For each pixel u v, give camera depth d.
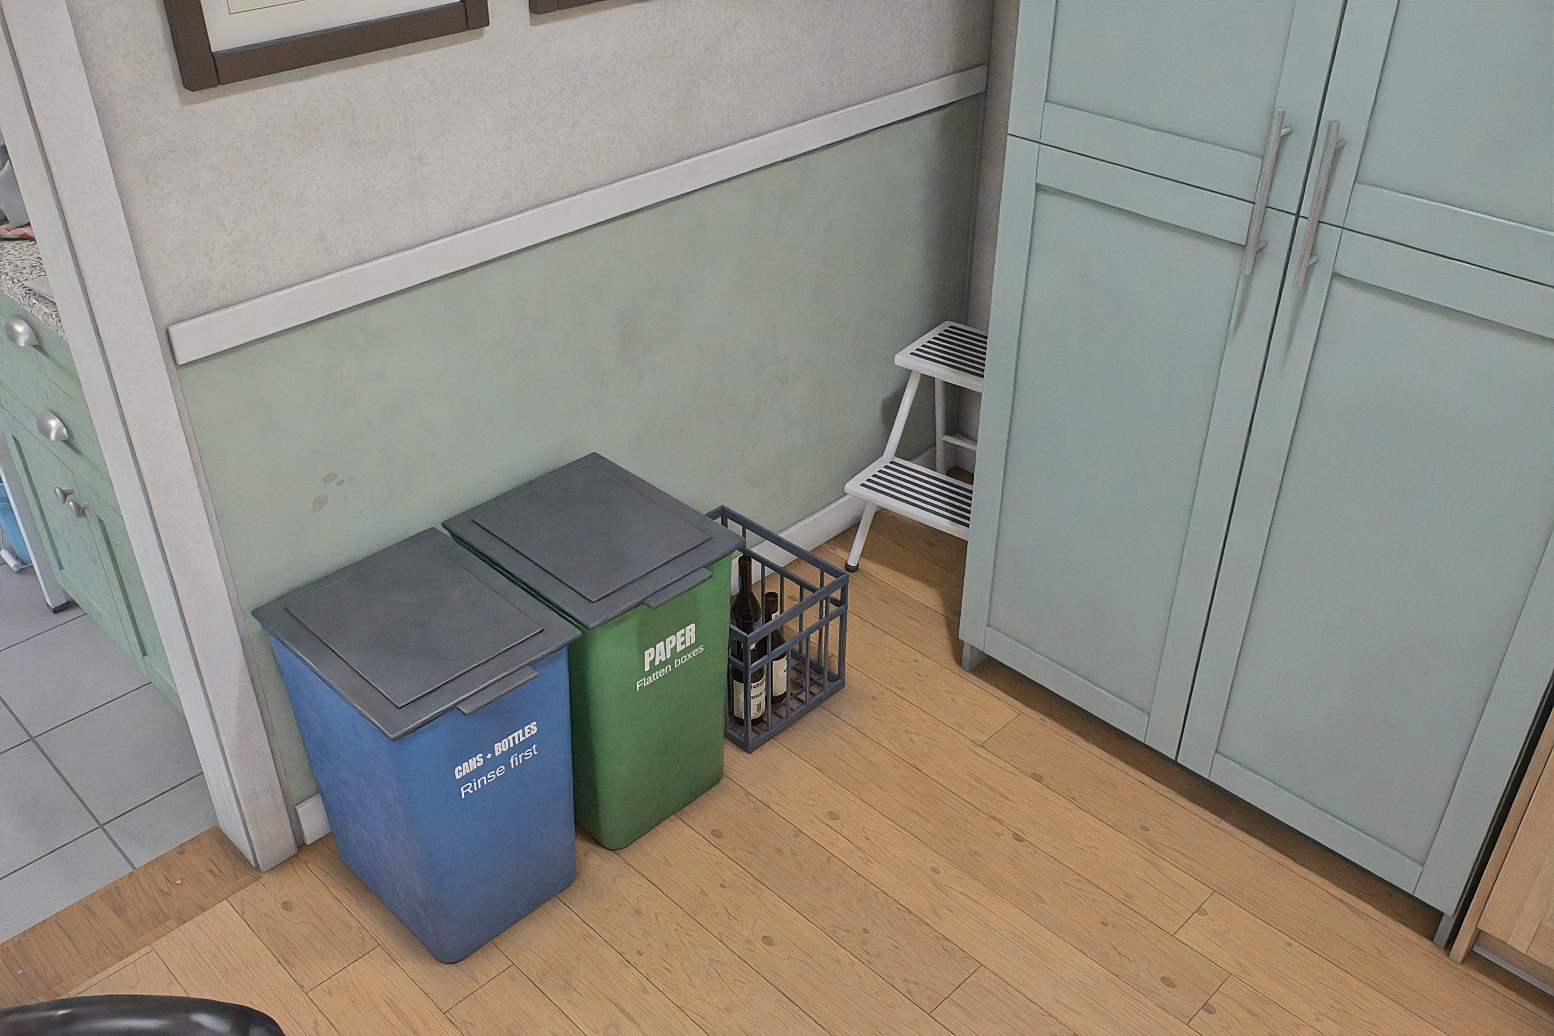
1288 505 1.985
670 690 2.187
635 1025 2.008
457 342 2.119
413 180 1.952
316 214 1.867
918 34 2.599
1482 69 1.573
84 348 1.773
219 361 1.851
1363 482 1.885
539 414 2.299
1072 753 2.478
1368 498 1.889
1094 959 2.102
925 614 2.819
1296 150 1.761
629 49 2.131
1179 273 1.963
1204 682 2.220
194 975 2.084
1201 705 2.244
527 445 2.308
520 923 2.164
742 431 2.696
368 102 1.855
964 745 2.496
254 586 2.033
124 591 2.389
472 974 2.084
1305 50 1.702
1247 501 2.024
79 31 1.567
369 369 2.025
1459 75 1.593
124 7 1.591
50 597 2.815
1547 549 1.731
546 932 2.149
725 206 2.415
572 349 2.294
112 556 2.347
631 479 2.291
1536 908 1.932
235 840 2.280
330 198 1.872
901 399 3.045
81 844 2.306
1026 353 2.225
